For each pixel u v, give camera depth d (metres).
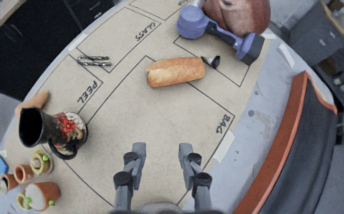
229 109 0.337
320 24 0.879
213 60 0.333
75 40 0.371
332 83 1.333
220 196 0.279
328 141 0.268
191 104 0.334
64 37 1.087
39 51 0.916
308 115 0.292
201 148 0.308
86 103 0.318
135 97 0.330
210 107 0.335
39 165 0.240
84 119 0.307
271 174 0.251
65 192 0.253
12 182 0.209
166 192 0.276
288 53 0.404
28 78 0.944
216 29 0.321
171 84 0.345
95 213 0.247
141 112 0.322
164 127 0.316
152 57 0.363
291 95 0.354
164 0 0.439
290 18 1.480
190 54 0.373
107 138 0.300
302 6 1.185
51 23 0.860
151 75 0.296
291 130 0.276
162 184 0.281
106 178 0.275
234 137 0.318
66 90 0.323
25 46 0.754
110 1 1.269
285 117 0.330
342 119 1.307
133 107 0.323
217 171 0.296
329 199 0.565
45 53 0.991
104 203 0.257
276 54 0.410
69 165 0.273
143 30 0.389
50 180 0.255
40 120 0.194
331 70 1.231
